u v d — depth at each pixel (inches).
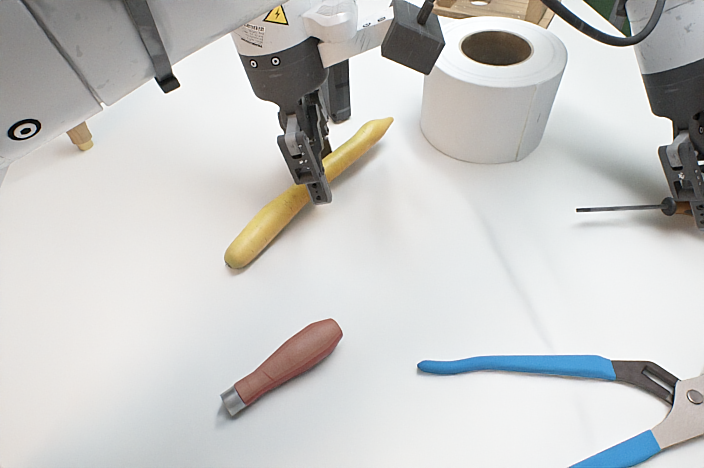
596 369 15.03
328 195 19.83
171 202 21.31
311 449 14.26
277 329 16.95
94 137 24.60
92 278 18.69
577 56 28.16
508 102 19.67
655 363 15.30
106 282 18.54
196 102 26.36
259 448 14.33
